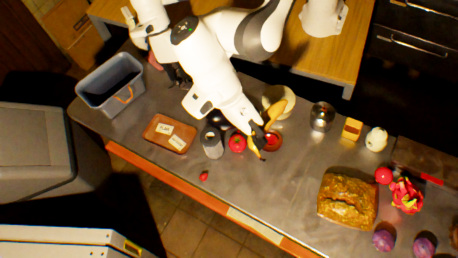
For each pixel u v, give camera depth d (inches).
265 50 28.50
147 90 55.66
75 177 62.42
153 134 51.37
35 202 63.06
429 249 39.74
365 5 64.15
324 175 45.54
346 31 61.06
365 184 43.55
